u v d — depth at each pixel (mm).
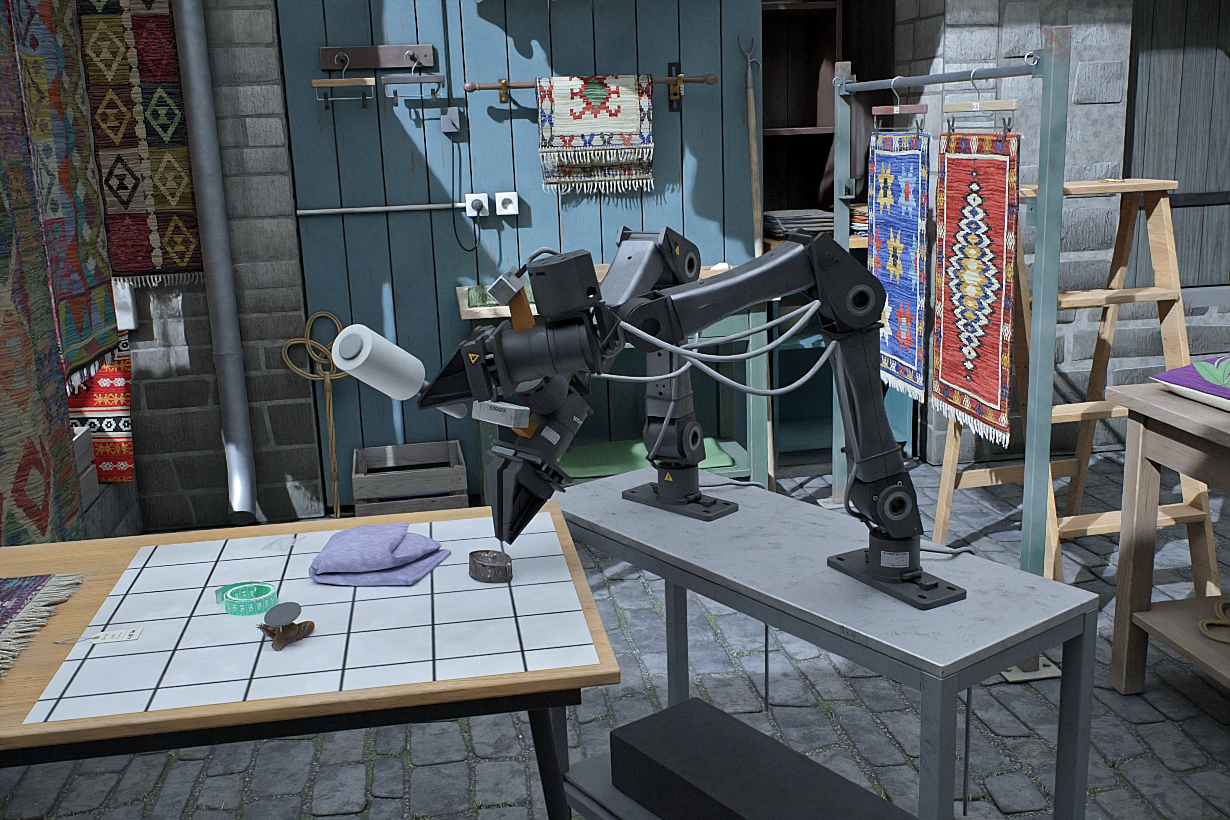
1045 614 1413
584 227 4091
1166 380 2480
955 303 3064
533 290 1332
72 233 3367
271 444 4082
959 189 2990
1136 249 4510
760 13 4021
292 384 4045
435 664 1279
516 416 1461
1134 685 2689
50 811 2400
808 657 2948
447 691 1226
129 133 3742
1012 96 4215
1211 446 2333
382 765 2515
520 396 1489
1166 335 3137
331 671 1271
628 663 2951
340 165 3916
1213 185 4499
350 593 1485
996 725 2586
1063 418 2983
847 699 2729
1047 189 2538
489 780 2446
